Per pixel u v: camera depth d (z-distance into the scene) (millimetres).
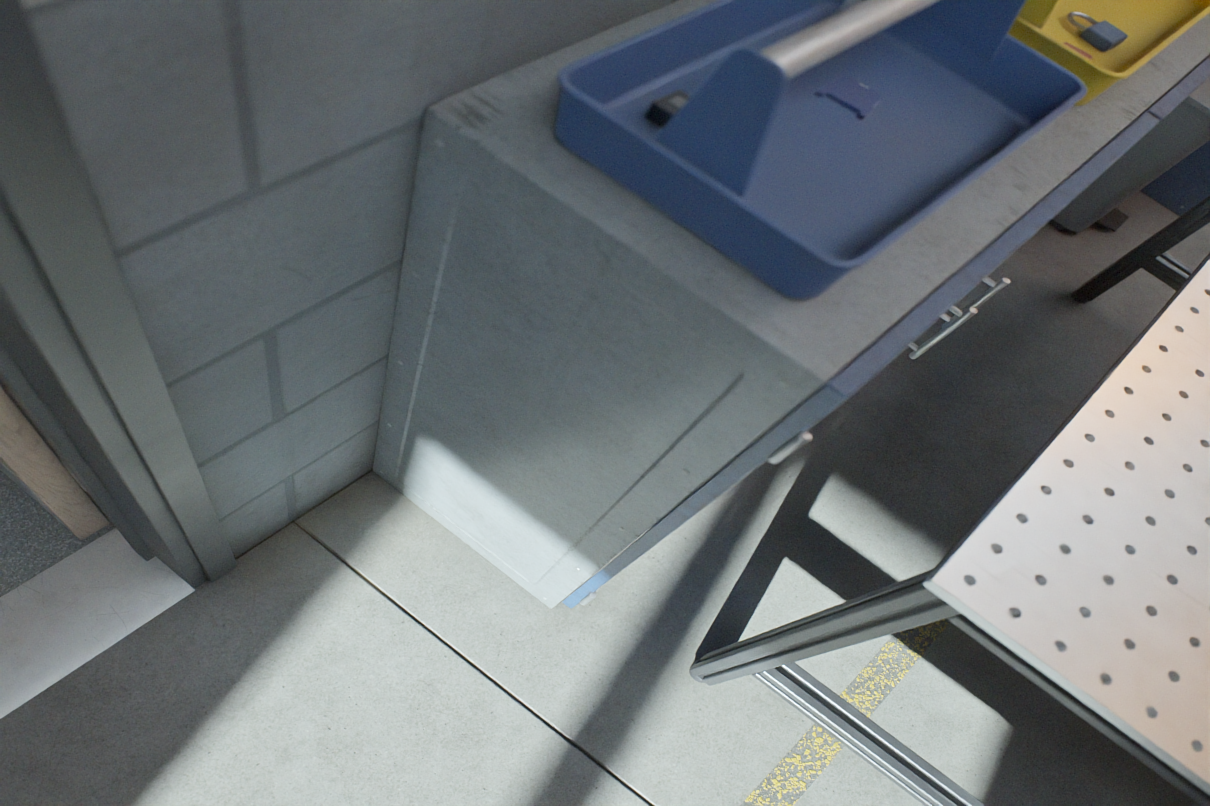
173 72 500
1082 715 846
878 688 1498
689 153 632
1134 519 910
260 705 1282
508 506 1233
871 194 757
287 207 693
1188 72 1000
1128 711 798
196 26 483
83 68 455
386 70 633
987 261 759
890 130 807
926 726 1482
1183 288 1122
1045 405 1903
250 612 1344
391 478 1465
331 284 851
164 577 1339
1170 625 854
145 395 753
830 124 793
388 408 1241
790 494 1653
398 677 1343
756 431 747
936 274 733
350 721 1298
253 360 871
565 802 1304
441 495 1376
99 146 507
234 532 1267
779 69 539
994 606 823
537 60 761
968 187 800
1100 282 2029
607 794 1322
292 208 699
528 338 871
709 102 589
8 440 983
